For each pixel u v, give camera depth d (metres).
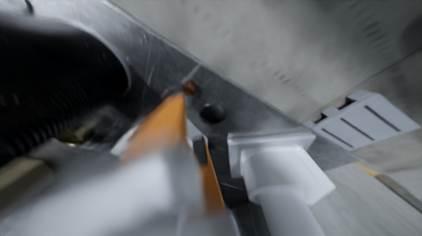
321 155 0.289
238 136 0.253
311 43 0.940
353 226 0.489
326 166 0.320
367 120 1.236
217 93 0.187
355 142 1.455
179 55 0.153
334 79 1.120
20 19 0.099
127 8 0.835
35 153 0.307
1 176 0.288
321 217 0.423
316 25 0.873
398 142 1.645
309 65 1.043
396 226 0.714
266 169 0.221
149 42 0.145
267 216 0.202
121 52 0.153
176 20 0.863
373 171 2.139
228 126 0.234
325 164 0.314
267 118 0.218
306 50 0.970
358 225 0.514
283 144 0.244
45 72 0.090
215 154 0.300
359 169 1.409
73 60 0.107
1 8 0.135
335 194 0.613
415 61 1.034
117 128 0.245
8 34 0.086
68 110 0.102
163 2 0.808
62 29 0.115
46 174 0.353
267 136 0.245
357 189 0.847
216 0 0.795
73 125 0.115
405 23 0.885
